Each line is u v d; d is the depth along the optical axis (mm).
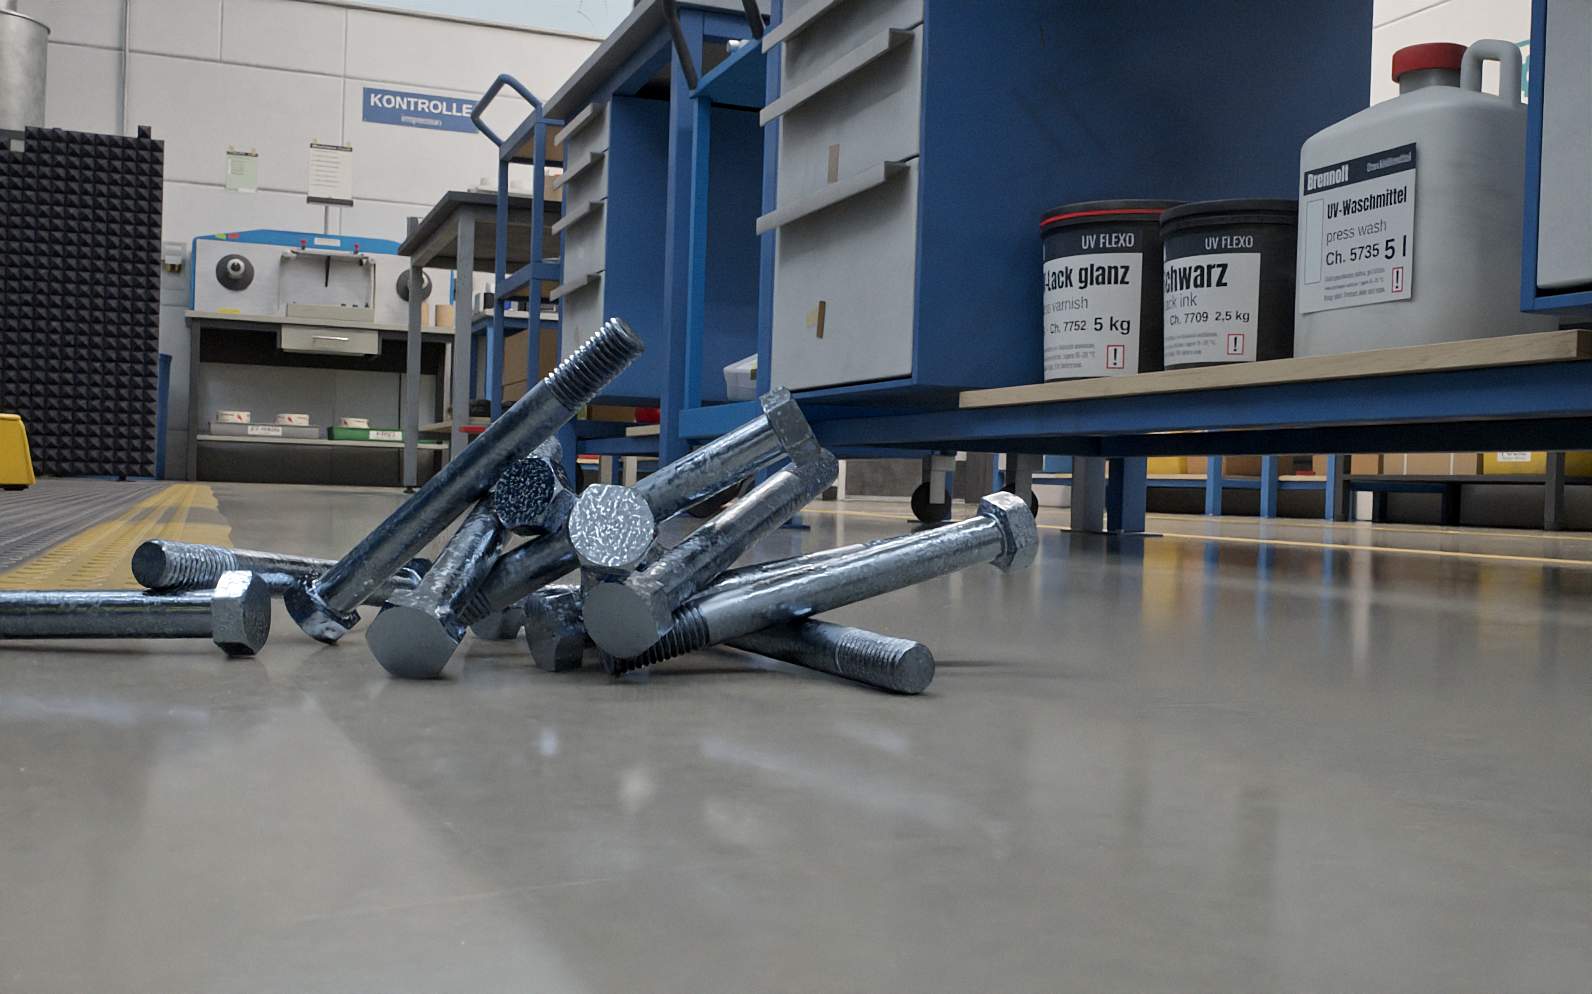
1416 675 532
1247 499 7398
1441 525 5736
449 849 238
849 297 1953
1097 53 1845
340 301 7839
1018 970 186
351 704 385
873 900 216
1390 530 4006
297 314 7398
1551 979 190
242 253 7669
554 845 243
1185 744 364
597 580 460
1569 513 5655
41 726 338
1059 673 503
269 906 204
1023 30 1809
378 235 8143
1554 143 934
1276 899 224
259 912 201
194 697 388
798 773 311
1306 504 7002
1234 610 825
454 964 182
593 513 425
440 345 8180
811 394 2072
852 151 1957
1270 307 1405
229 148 7873
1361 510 6669
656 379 3291
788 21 2090
